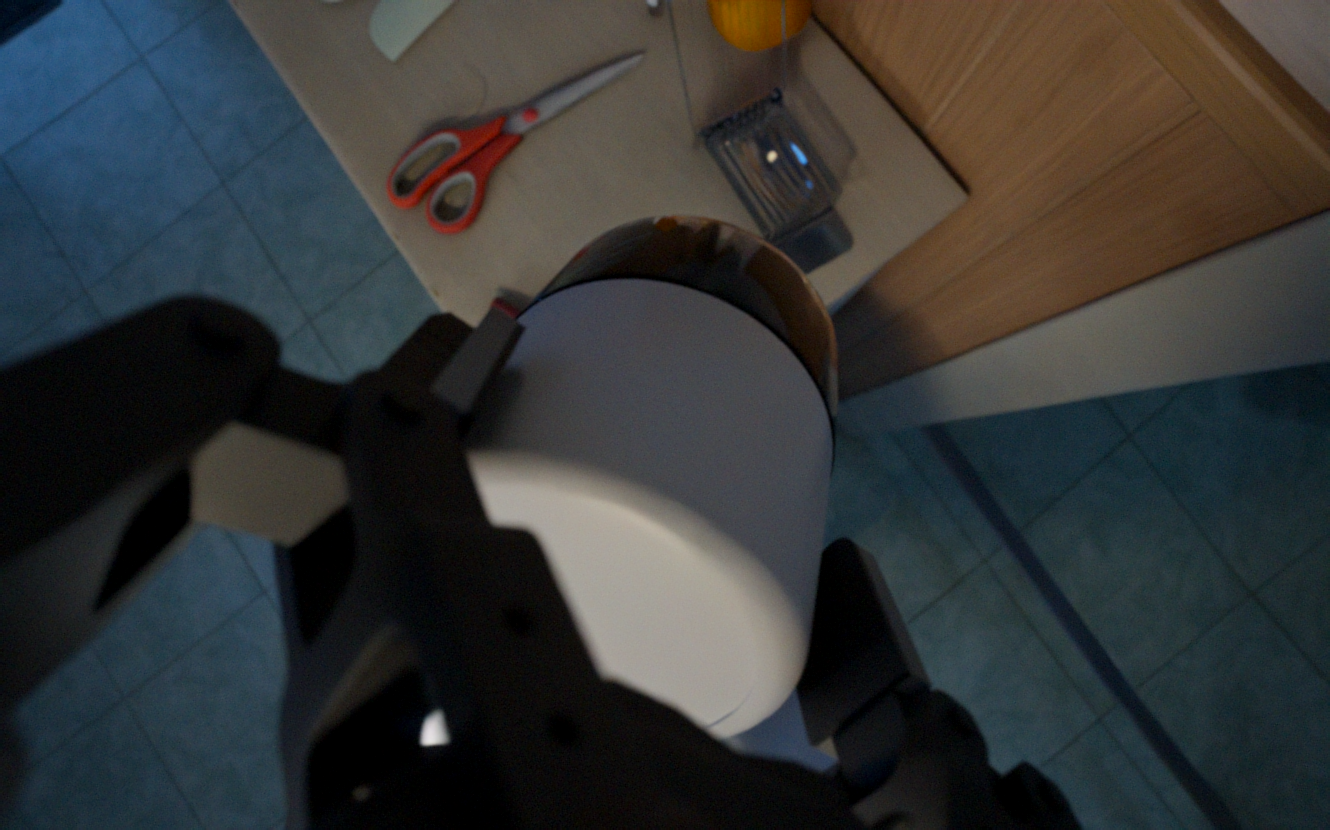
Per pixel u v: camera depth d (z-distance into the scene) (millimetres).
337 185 1319
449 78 475
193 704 1230
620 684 59
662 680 114
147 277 1320
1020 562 1190
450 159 456
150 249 1326
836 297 448
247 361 57
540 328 124
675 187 459
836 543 129
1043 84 338
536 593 51
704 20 471
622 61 462
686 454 95
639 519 90
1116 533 1188
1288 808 1128
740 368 117
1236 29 249
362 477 57
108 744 1229
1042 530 1196
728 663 106
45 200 1348
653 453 93
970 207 470
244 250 1315
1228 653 1157
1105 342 419
